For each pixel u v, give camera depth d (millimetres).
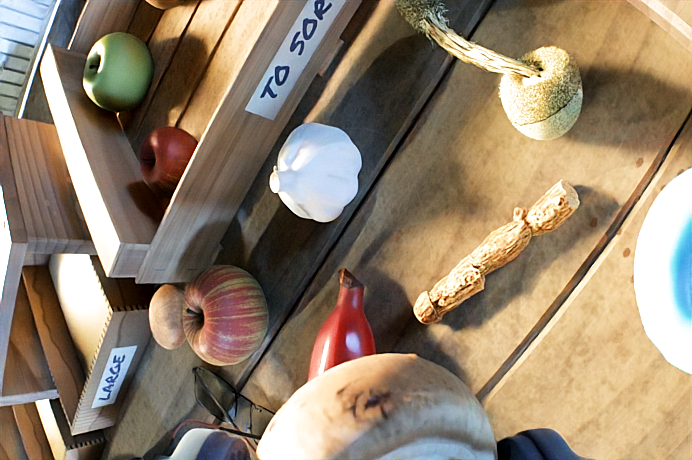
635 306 207
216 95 374
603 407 212
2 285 314
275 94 297
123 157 419
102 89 387
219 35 378
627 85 212
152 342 422
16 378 415
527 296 240
